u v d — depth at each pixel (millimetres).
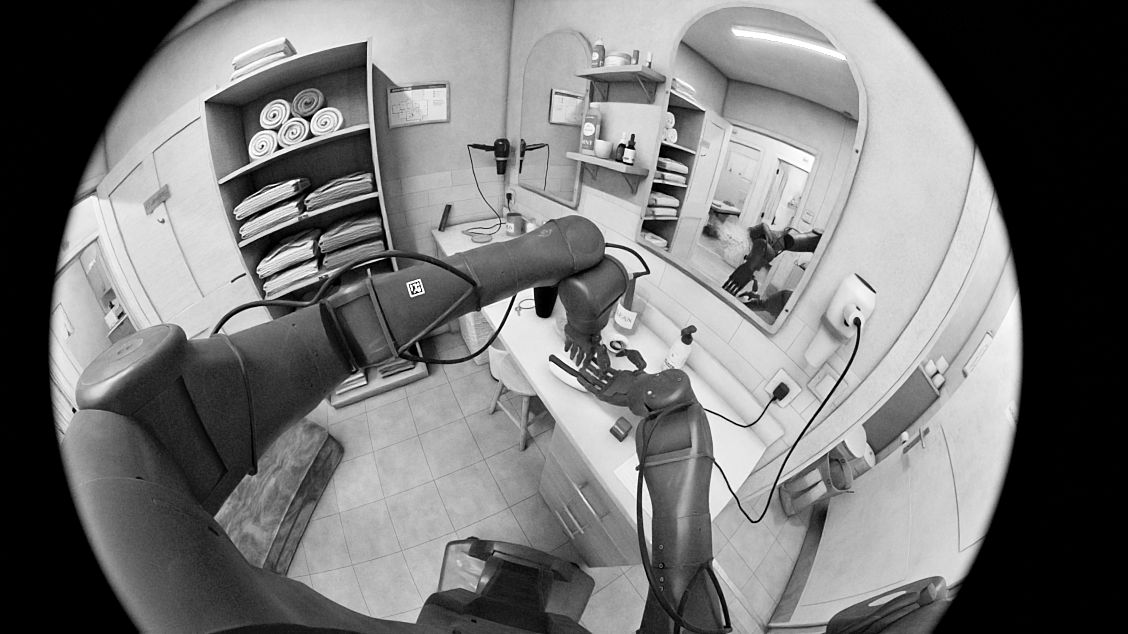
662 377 390
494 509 1203
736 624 666
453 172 1319
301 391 161
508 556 819
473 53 841
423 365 1637
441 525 1112
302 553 820
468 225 1536
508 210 1563
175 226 412
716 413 667
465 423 1542
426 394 1661
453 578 684
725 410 681
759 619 640
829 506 893
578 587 689
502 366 1284
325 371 192
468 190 1443
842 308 286
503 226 1537
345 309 243
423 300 284
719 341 691
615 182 820
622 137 654
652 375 414
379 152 1026
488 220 1611
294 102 475
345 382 1445
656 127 583
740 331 618
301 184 791
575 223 355
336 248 945
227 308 864
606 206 906
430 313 293
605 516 634
